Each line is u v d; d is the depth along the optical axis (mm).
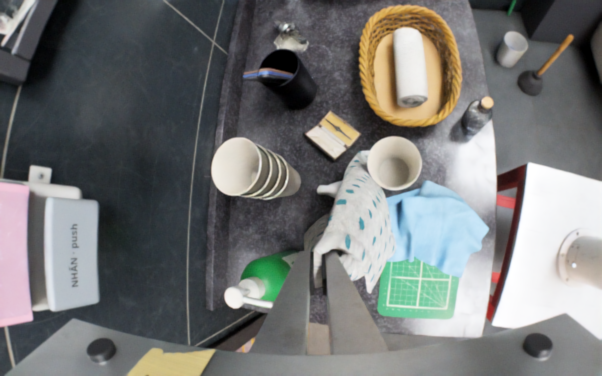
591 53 844
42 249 152
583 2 609
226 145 341
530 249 401
